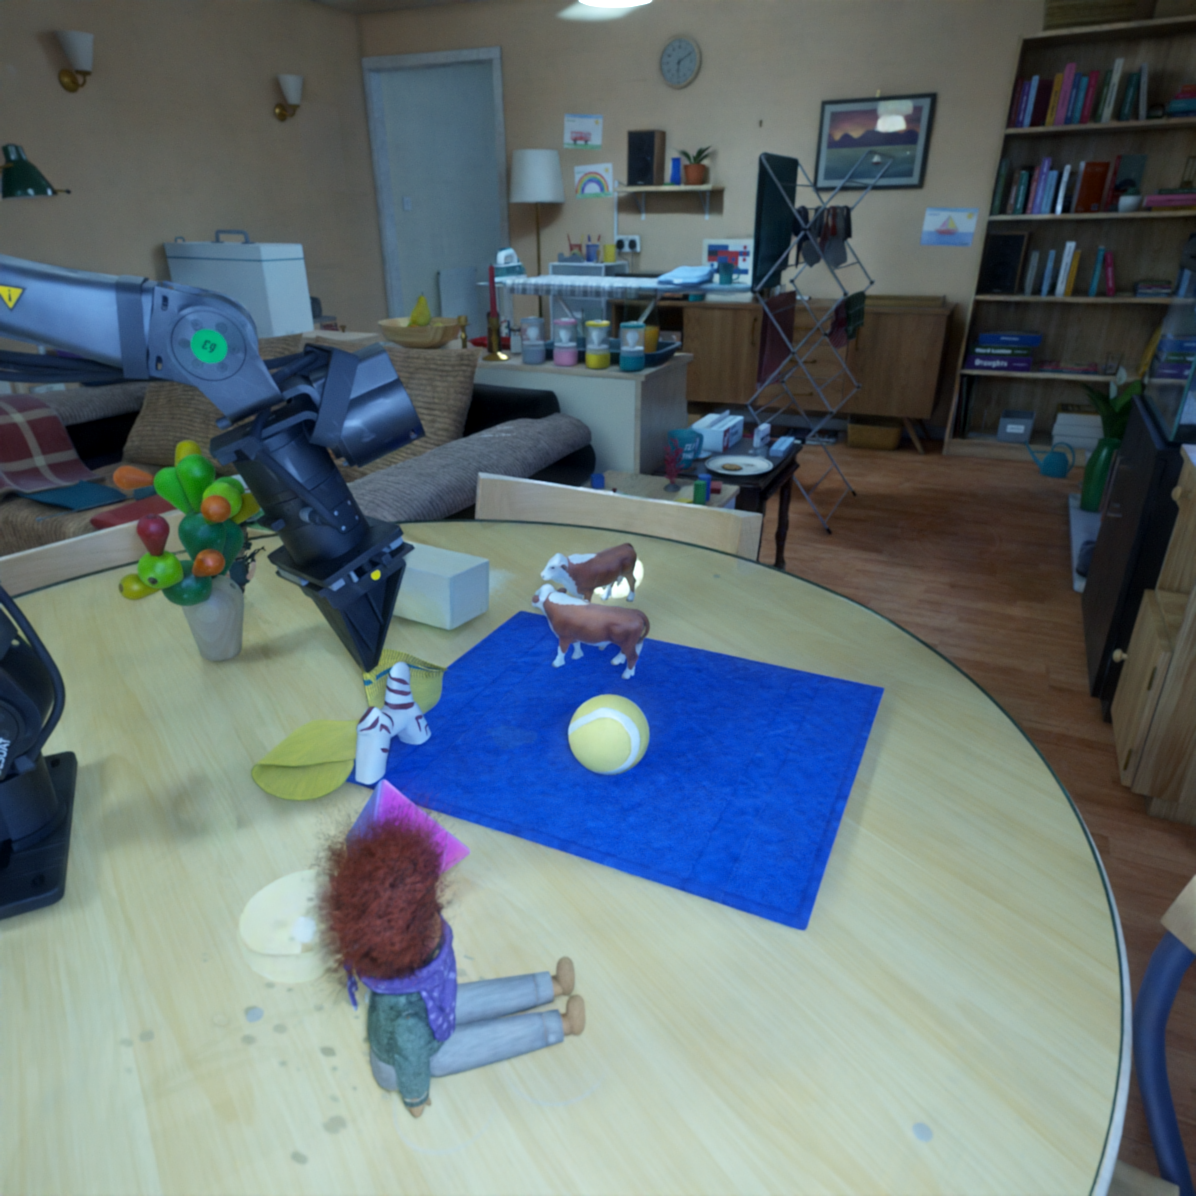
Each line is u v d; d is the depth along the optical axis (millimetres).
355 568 620
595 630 848
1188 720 1746
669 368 2568
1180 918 648
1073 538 3291
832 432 4930
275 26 4930
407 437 620
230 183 4822
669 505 1355
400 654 715
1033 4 4046
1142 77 3727
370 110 5649
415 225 6287
